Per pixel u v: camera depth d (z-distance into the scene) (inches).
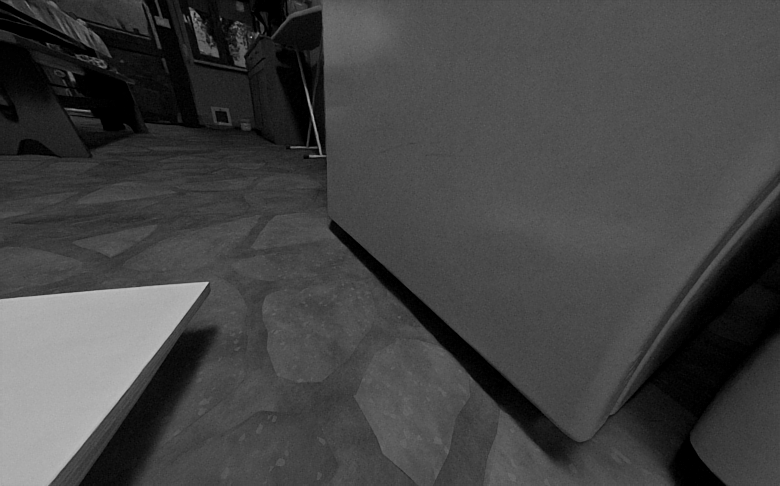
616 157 6.89
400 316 16.08
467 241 11.23
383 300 17.50
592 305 7.80
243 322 15.07
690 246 6.27
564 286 8.29
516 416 11.28
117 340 9.81
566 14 7.45
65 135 51.01
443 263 12.74
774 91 5.35
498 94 9.18
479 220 10.54
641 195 6.64
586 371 8.27
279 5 112.04
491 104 9.44
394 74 13.95
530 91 8.32
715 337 17.12
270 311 15.90
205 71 158.28
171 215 29.41
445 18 10.72
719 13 5.69
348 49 17.90
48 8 71.30
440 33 11.01
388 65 14.30
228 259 21.38
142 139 84.82
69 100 64.43
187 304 11.50
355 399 11.37
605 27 6.86
